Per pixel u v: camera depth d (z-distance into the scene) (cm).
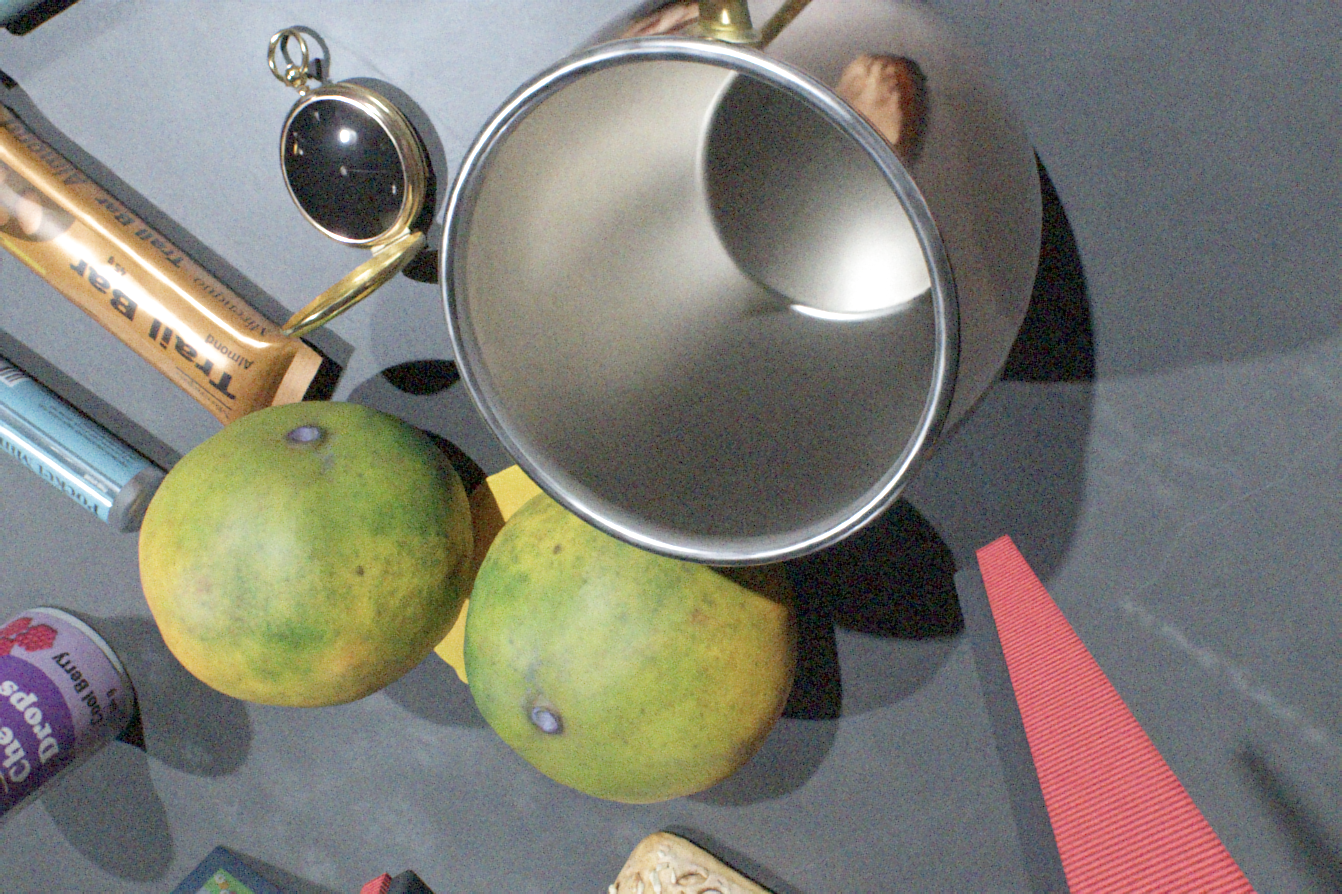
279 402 35.5
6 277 38.9
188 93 33.3
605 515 22.2
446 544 31.2
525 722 29.2
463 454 34.9
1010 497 29.2
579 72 18.8
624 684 27.5
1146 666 29.7
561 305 25.7
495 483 34.5
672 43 18.0
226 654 29.7
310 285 34.5
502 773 39.7
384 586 29.8
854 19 19.5
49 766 42.3
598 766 28.9
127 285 34.8
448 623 31.9
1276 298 25.2
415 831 42.6
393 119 30.5
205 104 33.3
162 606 30.0
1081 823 5.6
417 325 33.6
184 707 44.6
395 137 30.5
